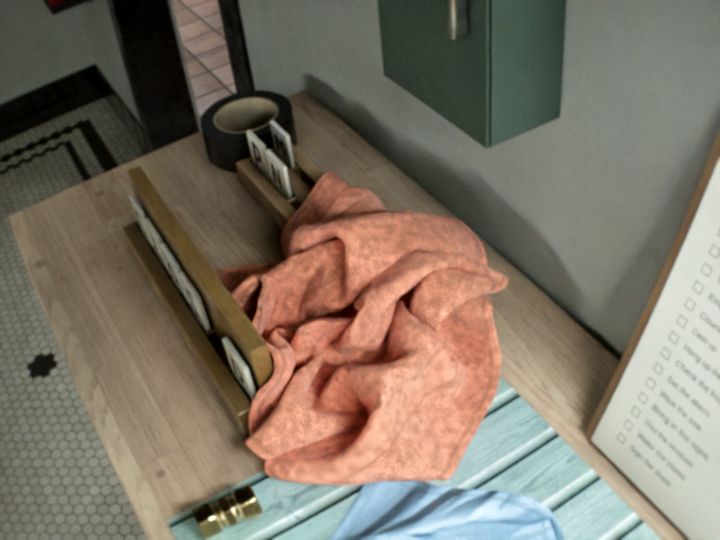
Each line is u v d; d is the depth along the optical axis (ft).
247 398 2.230
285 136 2.905
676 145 1.778
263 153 2.890
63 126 9.192
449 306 2.220
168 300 2.536
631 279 2.165
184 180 3.161
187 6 11.350
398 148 3.097
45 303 2.716
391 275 2.283
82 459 5.713
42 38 8.654
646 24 1.680
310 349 2.299
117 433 2.287
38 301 7.003
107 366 2.481
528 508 1.907
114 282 2.763
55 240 2.966
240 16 3.977
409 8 2.047
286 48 3.638
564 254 2.414
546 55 1.954
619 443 2.026
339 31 3.076
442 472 2.071
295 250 2.486
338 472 2.029
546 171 2.305
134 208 2.734
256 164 3.024
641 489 1.983
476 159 2.624
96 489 5.513
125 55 7.130
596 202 2.158
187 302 2.525
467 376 2.313
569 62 1.986
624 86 1.845
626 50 1.779
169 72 7.448
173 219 2.482
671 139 1.784
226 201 3.037
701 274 1.708
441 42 1.992
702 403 1.768
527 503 1.911
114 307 2.673
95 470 5.636
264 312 2.322
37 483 5.568
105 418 2.330
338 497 2.080
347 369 2.199
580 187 2.193
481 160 2.600
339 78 3.279
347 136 3.280
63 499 5.458
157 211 2.520
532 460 2.109
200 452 2.221
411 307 2.293
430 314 2.237
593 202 2.170
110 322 2.622
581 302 2.445
